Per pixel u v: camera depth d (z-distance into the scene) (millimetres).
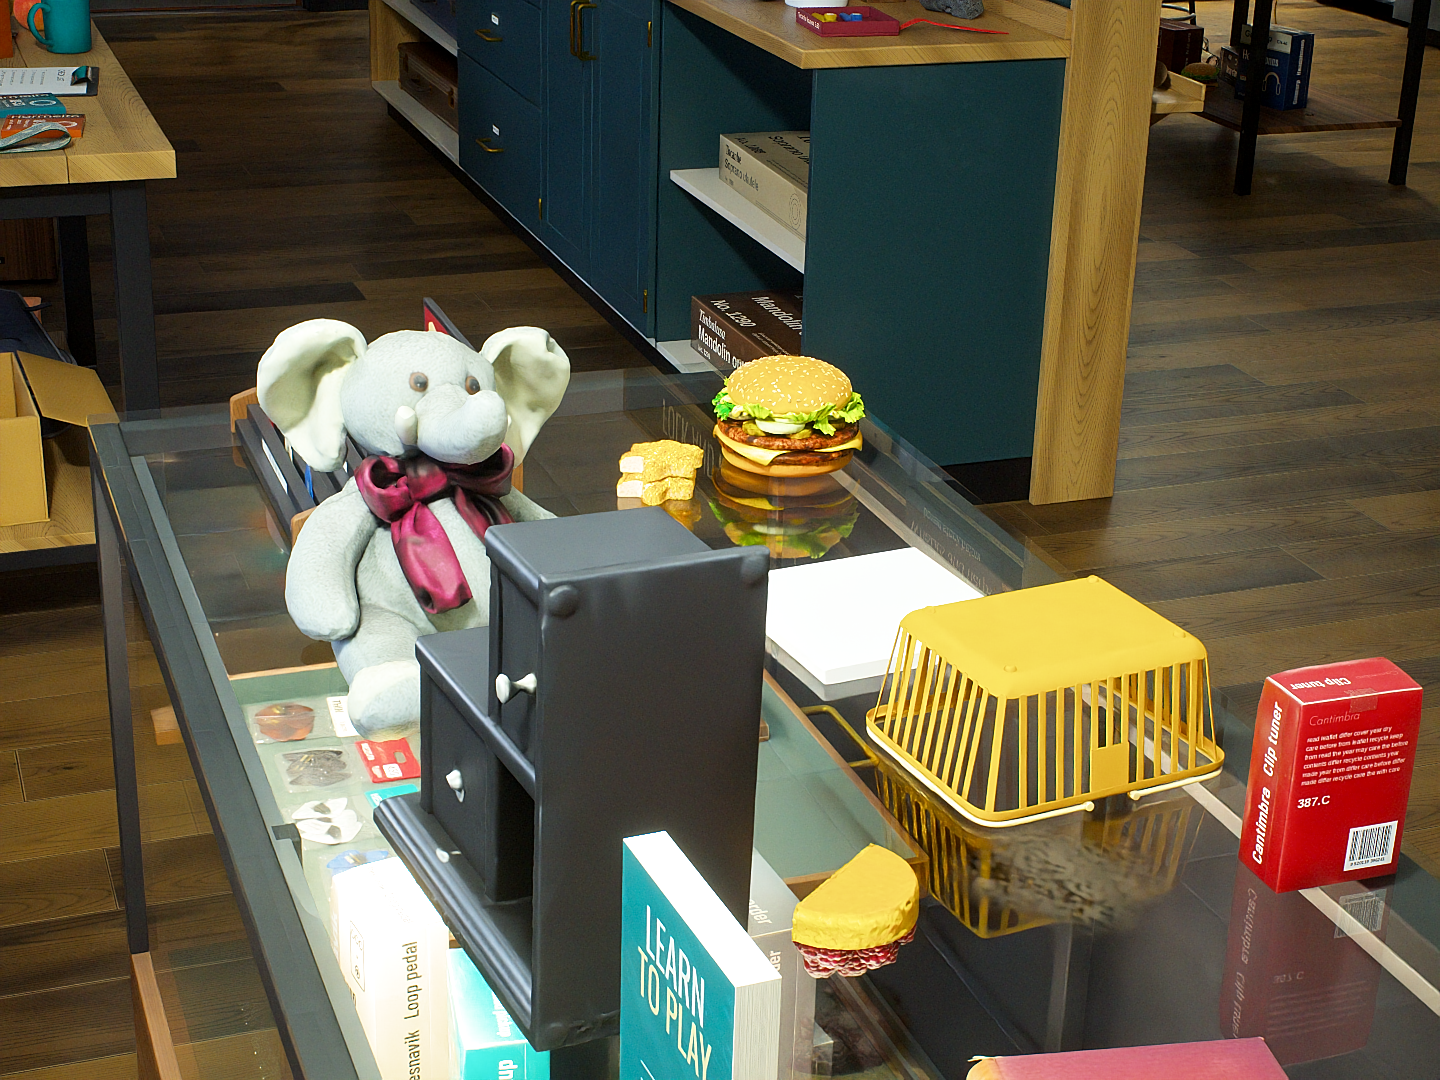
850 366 4115
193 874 3025
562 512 4235
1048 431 4283
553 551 1051
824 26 3959
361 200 6301
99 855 3062
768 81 4713
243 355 5029
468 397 1343
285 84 7697
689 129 4692
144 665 3596
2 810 3165
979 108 4015
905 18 4166
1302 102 6853
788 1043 1380
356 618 1363
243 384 4850
